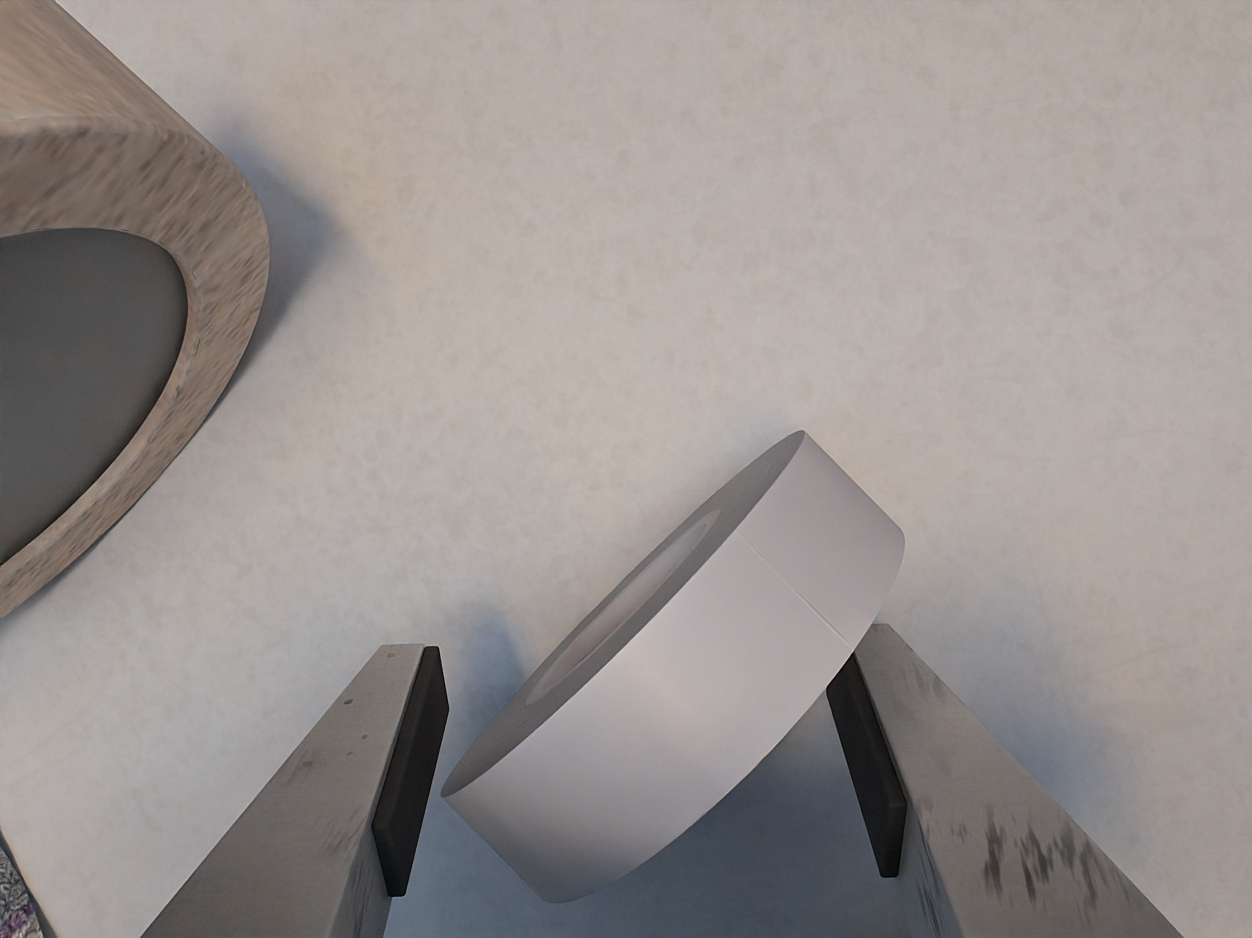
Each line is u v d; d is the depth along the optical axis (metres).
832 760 0.171
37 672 0.174
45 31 0.102
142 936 0.085
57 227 0.101
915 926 0.097
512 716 0.132
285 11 0.172
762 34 0.170
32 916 0.171
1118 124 0.169
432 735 0.121
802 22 0.170
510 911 0.172
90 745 0.174
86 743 0.174
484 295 0.171
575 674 0.113
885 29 0.169
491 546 0.172
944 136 0.169
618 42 0.170
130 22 0.172
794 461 0.115
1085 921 0.082
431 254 0.171
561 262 0.171
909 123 0.169
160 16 0.172
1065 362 0.169
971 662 0.170
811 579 0.105
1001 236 0.169
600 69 0.171
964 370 0.170
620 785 0.101
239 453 0.172
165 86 0.172
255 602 0.173
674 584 0.108
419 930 0.173
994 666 0.170
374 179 0.172
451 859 0.172
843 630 0.104
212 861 0.093
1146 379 0.169
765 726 0.099
